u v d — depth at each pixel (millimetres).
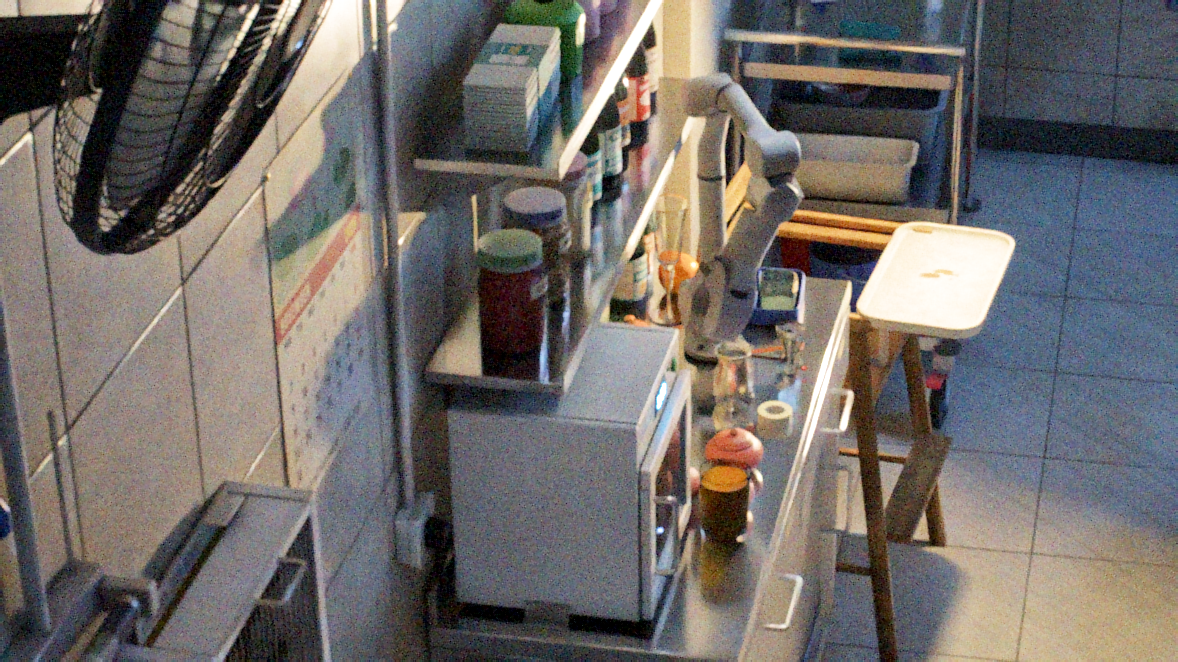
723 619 3702
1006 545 5461
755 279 4138
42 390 2272
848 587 5306
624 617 3668
